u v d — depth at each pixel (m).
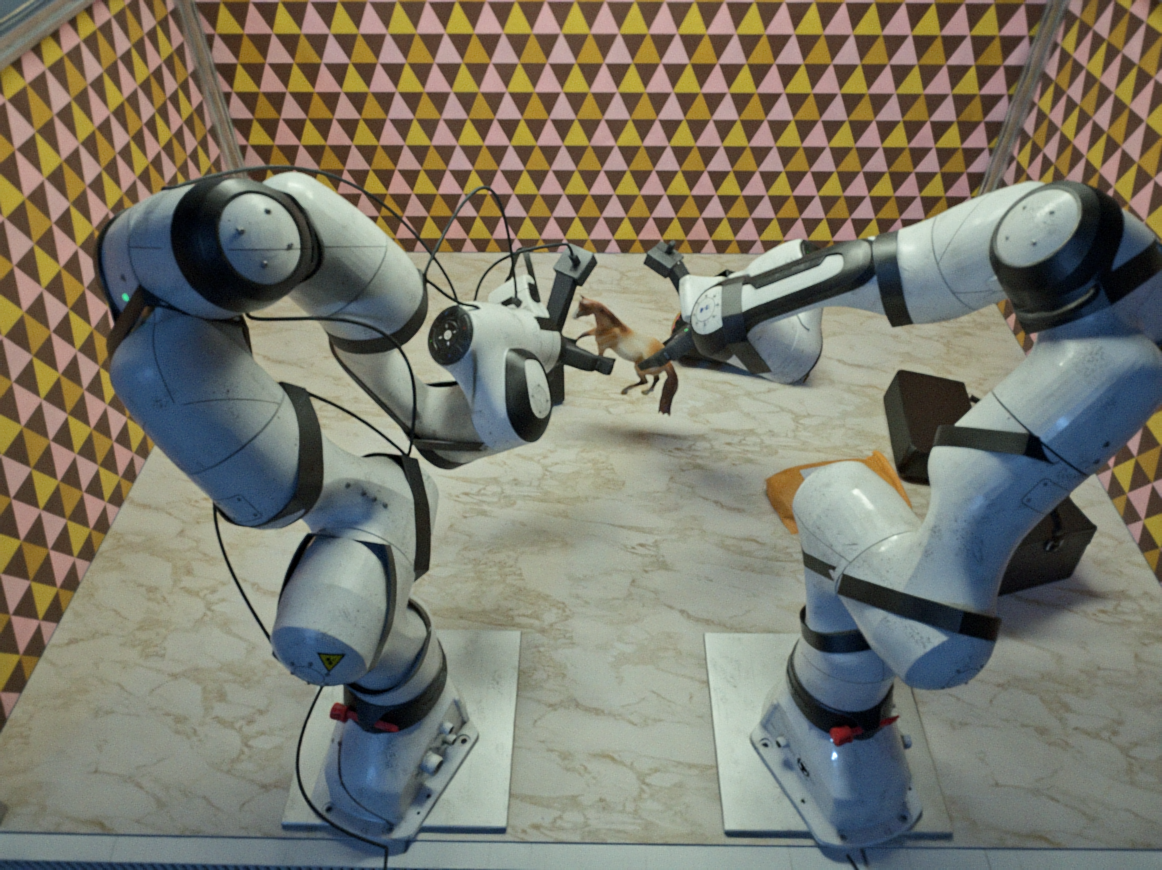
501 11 1.509
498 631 1.155
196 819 0.983
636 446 1.429
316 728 1.054
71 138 1.194
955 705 1.084
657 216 1.800
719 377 1.559
